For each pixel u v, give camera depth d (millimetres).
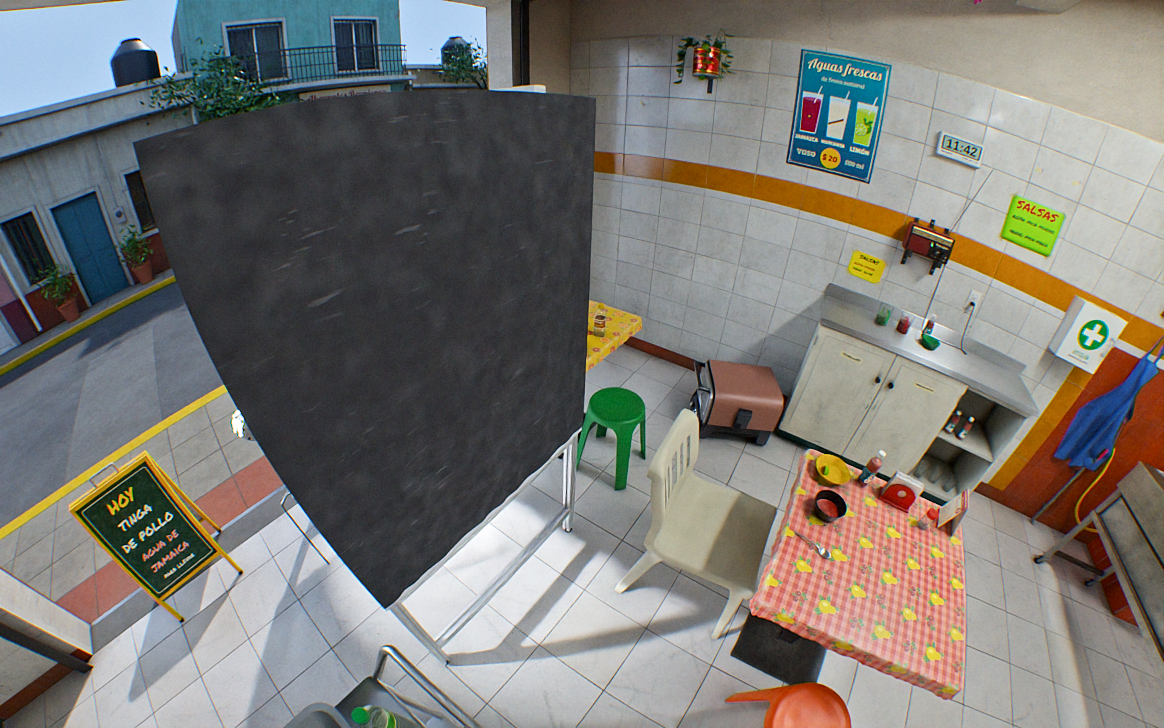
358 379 613
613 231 2848
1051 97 782
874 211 1692
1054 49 674
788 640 1328
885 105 1372
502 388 960
